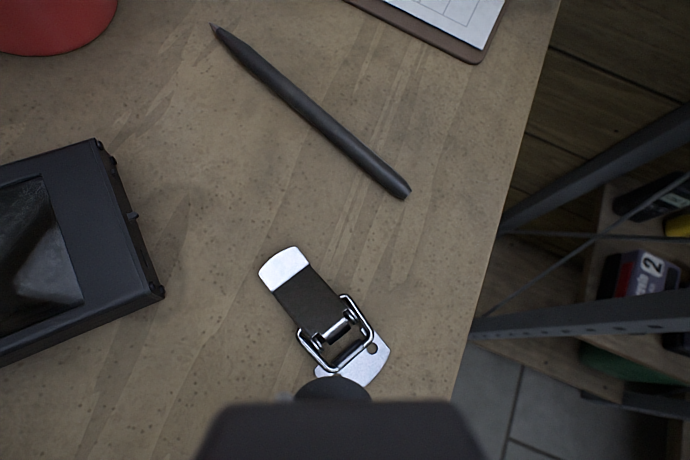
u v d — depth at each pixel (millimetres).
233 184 191
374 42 228
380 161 197
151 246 178
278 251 186
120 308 153
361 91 217
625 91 561
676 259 668
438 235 200
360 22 230
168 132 194
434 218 202
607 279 617
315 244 189
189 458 157
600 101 591
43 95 190
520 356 974
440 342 185
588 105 605
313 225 192
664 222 685
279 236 188
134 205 182
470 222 205
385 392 175
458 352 185
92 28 194
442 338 186
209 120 199
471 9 239
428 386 179
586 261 655
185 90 202
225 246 183
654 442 1107
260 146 199
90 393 158
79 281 149
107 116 192
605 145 664
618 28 488
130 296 151
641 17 469
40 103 188
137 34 207
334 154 204
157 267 175
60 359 160
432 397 177
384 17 230
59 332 146
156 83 200
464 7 239
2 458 148
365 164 197
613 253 653
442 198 206
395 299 187
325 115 199
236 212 188
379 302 186
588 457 1068
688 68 503
